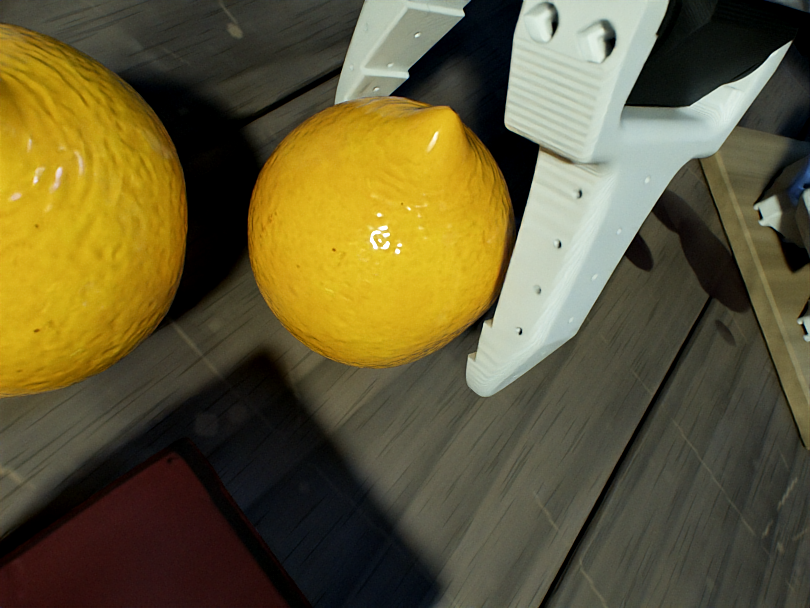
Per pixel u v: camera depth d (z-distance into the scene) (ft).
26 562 0.311
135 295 0.363
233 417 0.556
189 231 0.592
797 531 0.897
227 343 0.575
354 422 0.612
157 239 0.364
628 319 0.867
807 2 0.329
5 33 0.341
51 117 0.320
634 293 0.891
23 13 0.582
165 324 0.553
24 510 0.462
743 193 1.059
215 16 0.687
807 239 0.956
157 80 0.627
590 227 0.386
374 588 0.570
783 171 1.133
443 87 0.832
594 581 0.694
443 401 0.672
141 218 0.352
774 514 0.884
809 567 0.884
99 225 0.332
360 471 0.599
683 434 0.845
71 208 0.321
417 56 0.525
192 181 0.610
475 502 0.651
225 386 0.562
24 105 0.312
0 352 0.332
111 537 0.331
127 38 0.626
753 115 1.253
